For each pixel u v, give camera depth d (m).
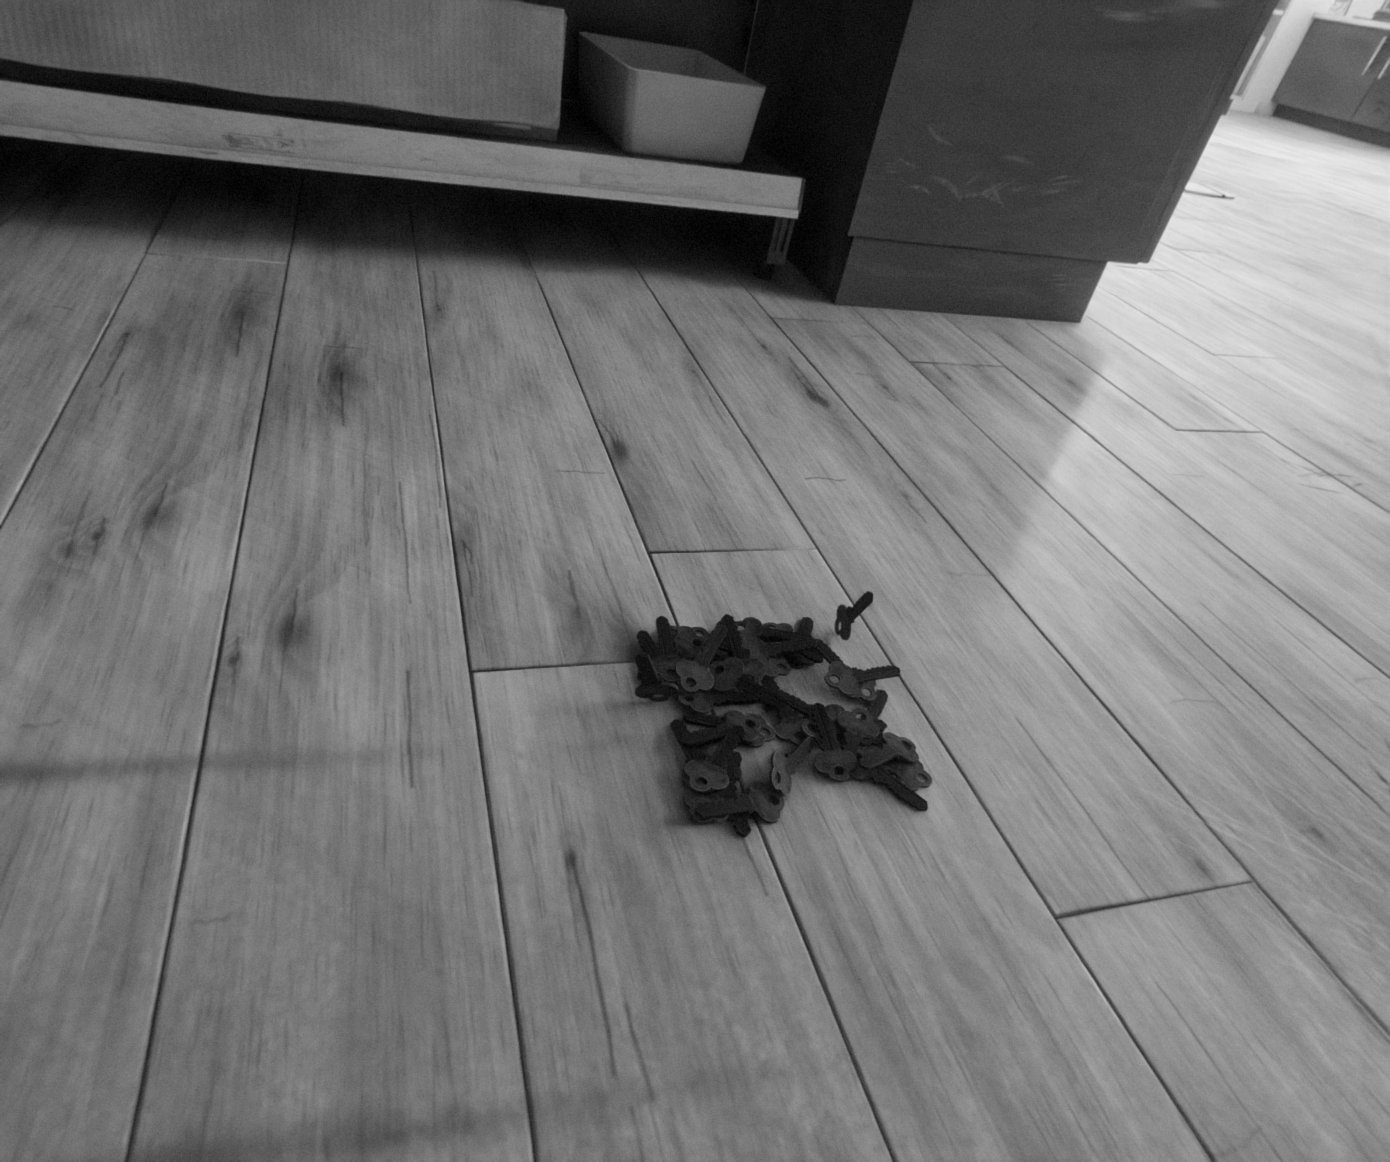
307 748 0.456
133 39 0.828
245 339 0.805
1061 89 1.055
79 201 1.003
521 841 0.434
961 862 0.468
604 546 0.642
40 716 0.444
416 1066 0.344
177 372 0.737
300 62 0.876
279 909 0.385
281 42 0.865
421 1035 0.354
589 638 0.560
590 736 0.495
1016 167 1.101
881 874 0.454
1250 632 0.697
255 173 1.191
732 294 1.122
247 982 0.359
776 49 1.273
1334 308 1.619
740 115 1.035
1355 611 0.750
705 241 1.287
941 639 0.621
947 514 0.765
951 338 1.131
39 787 0.413
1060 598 0.689
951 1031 0.393
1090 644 0.647
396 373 0.801
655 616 0.589
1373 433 1.114
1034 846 0.486
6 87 0.818
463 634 0.545
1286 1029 0.423
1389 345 1.471
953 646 0.617
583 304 1.010
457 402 0.776
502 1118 0.335
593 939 0.399
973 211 1.123
